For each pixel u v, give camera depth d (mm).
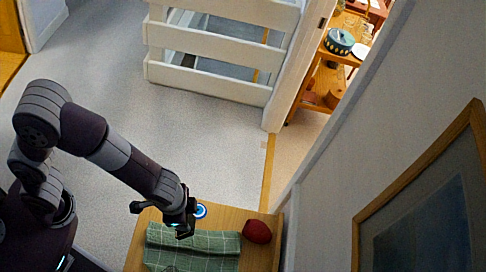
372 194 520
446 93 369
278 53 1961
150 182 564
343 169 680
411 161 425
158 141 2079
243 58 2032
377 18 2273
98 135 465
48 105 414
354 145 652
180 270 887
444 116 366
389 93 542
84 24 2661
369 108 617
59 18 2554
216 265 918
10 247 632
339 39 1794
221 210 1033
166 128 2152
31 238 669
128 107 2197
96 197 1762
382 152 522
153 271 857
